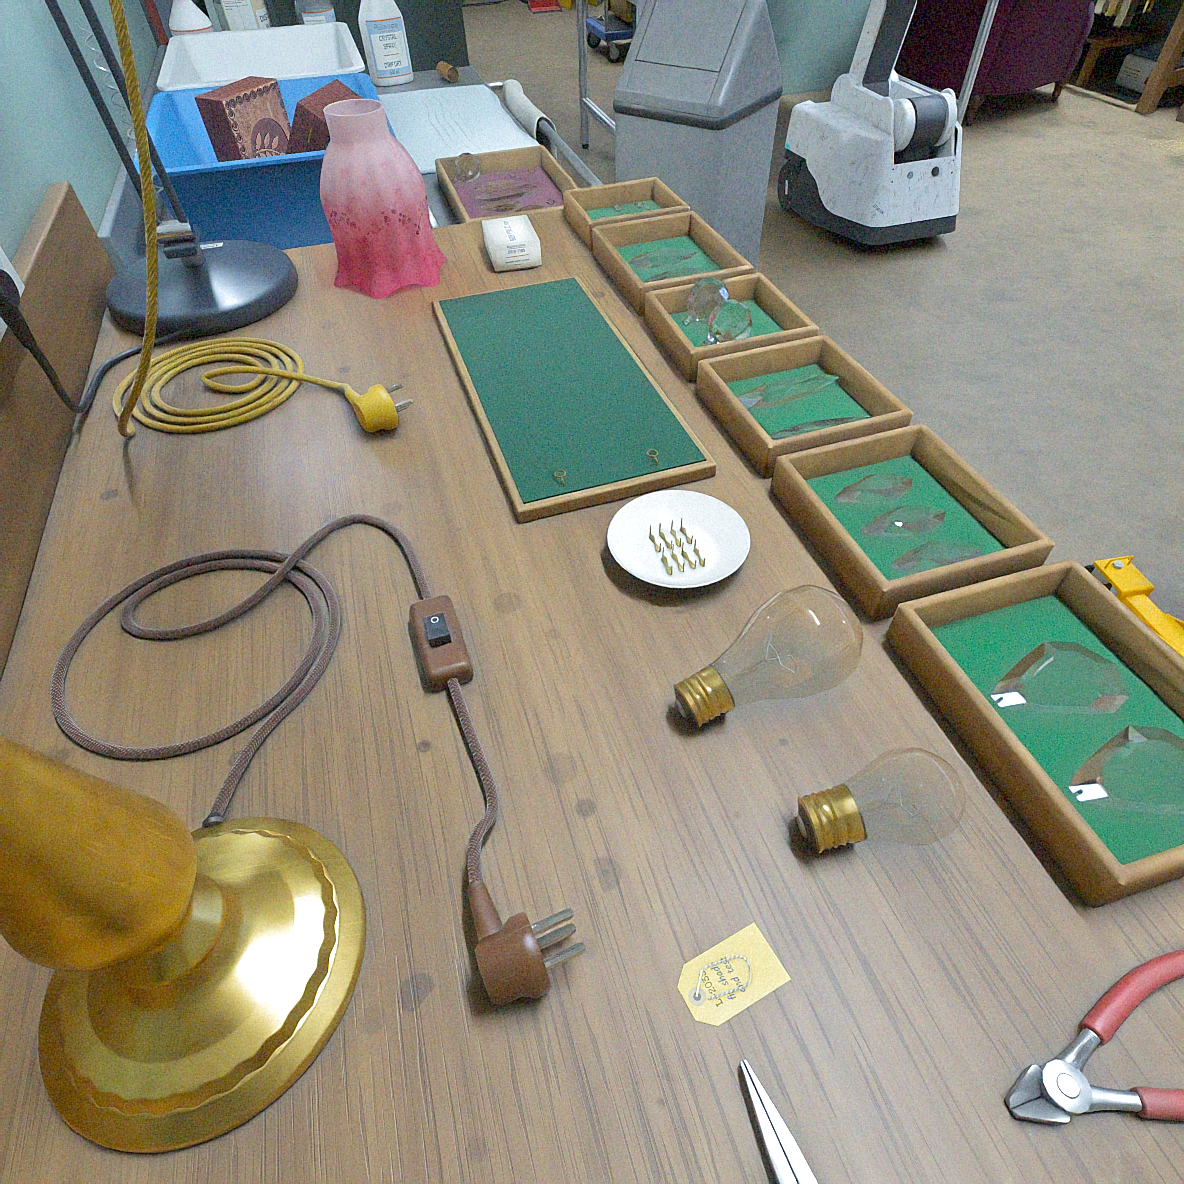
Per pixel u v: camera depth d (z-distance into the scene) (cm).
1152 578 165.0
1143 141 354.1
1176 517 178.1
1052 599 44.4
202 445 58.5
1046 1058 29.3
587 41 507.2
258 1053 28.6
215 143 98.8
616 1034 30.1
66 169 79.3
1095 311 246.4
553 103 426.0
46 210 68.5
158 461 57.2
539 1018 30.6
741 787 37.4
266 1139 28.1
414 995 31.3
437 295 75.1
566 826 36.2
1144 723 38.5
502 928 30.4
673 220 80.2
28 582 48.3
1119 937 32.2
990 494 47.9
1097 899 32.4
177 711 41.4
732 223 224.3
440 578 47.9
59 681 42.4
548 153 111.0
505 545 49.9
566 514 51.9
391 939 32.9
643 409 58.1
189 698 42.0
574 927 32.0
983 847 35.0
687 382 63.0
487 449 57.3
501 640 44.3
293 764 38.9
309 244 94.0
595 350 64.4
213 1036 28.5
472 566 48.6
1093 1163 27.1
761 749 38.8
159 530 51.8
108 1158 27.9
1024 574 42.8
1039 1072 28.4
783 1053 29.6
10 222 63.3
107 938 23.3
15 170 67.0
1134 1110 27.7
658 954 32.1
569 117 407.4
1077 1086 27.9
